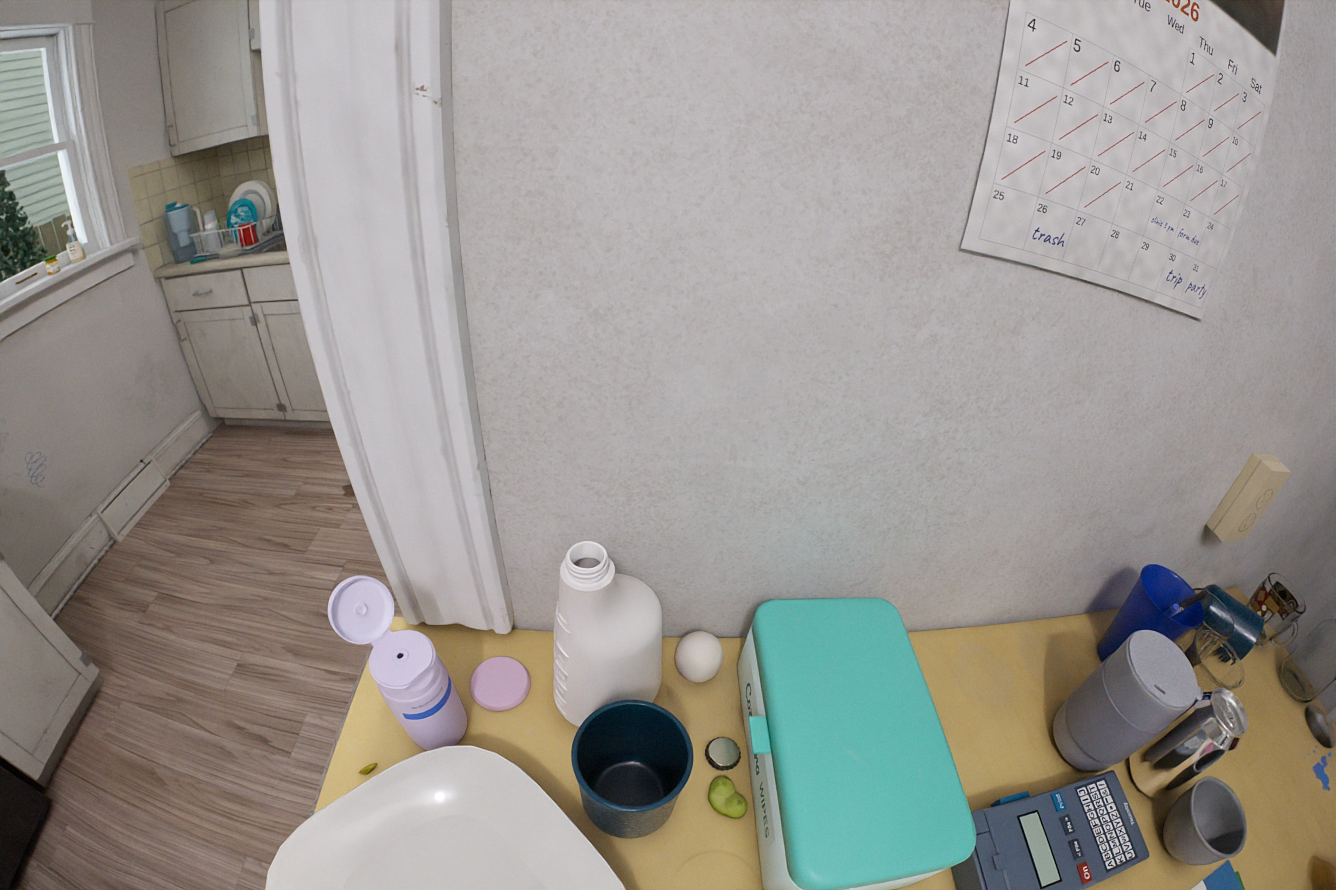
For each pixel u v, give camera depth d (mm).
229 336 1892
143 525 1624
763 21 211
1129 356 317
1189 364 317
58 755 802
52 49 832
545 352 324
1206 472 392
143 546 1536
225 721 1093
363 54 199
